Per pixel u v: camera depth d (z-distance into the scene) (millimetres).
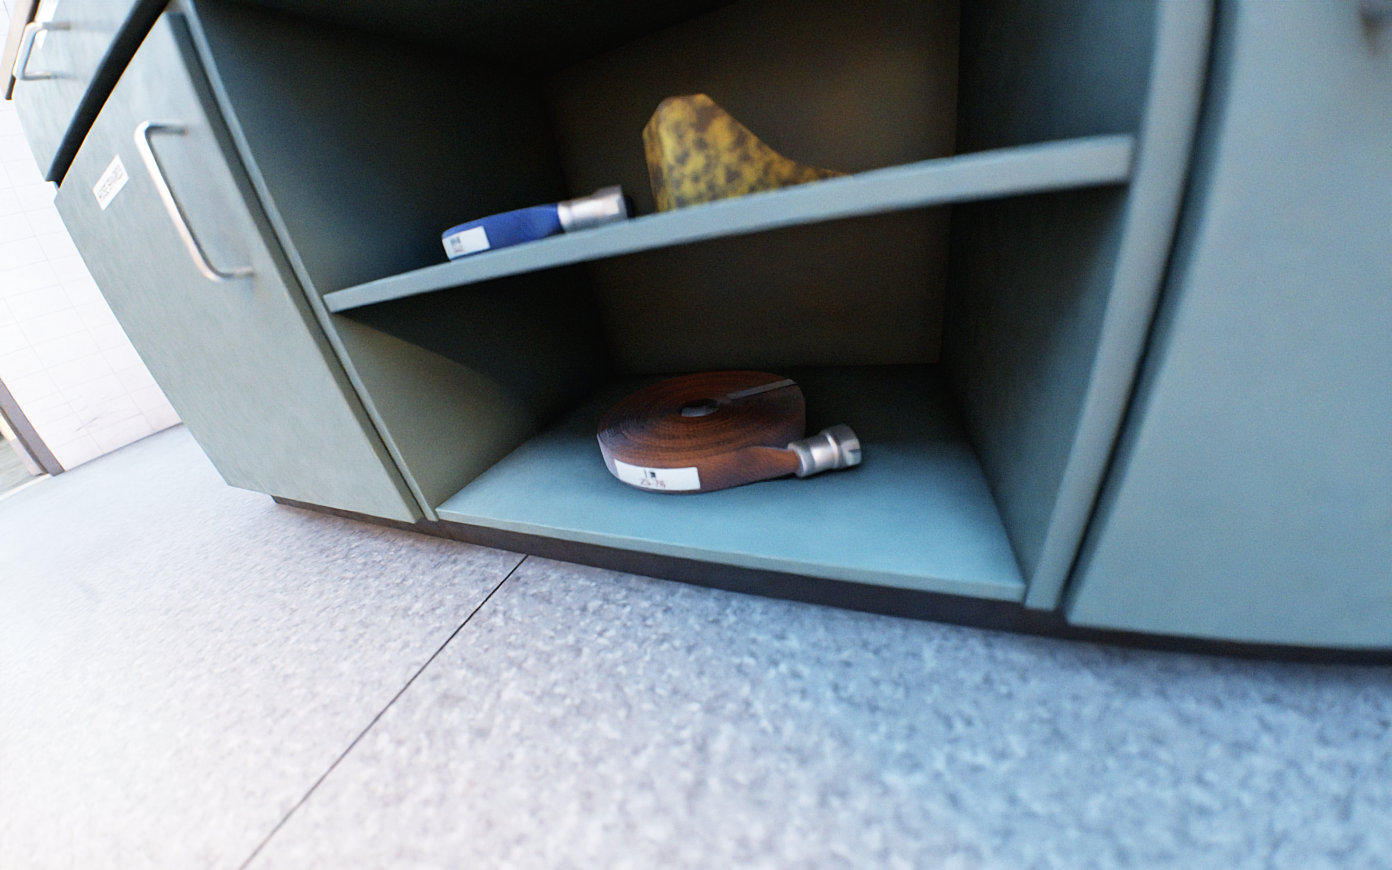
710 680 372
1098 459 230
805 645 387
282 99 364
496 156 611
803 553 361
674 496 472
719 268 739
